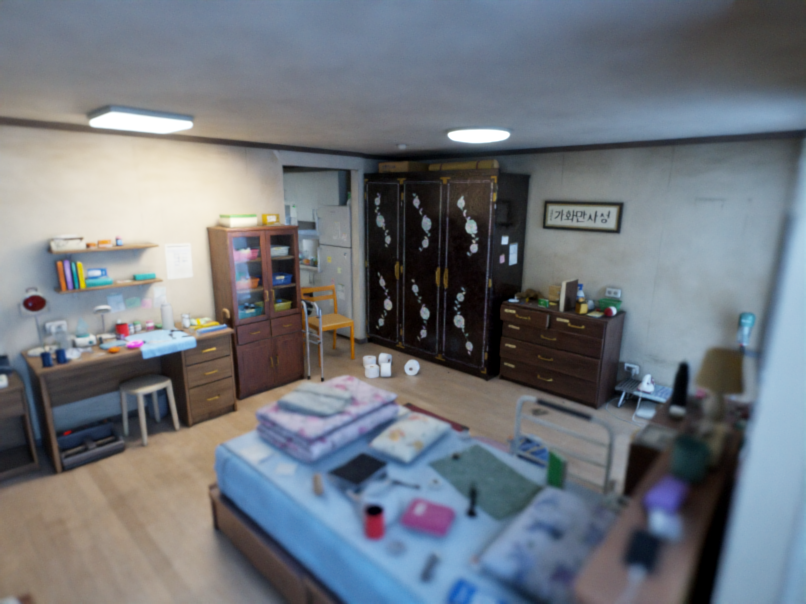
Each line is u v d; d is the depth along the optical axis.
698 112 2.528
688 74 1.756
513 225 4.502
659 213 3.847
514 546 1.583
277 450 2.350
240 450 2.349
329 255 5.877
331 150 4.803
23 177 3.056
